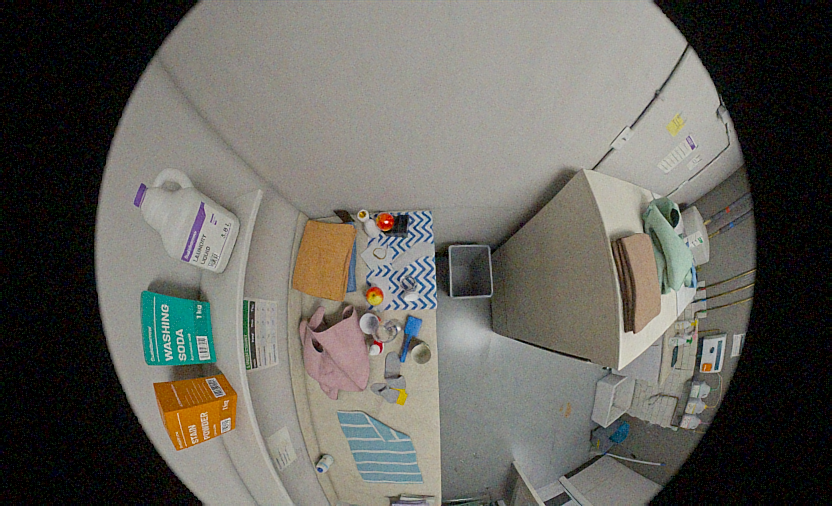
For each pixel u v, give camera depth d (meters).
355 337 0.673
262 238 0.568
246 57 0.127
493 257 1.557
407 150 0.546
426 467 0.541
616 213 0.427
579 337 0.511
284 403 0.495
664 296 0.325
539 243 0.842
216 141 0.271
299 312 0.764
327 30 0.163
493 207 0.922
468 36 0.209
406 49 0.242
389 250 0.856
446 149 0.547
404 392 0.678
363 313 0.783
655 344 0.699
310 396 0.655
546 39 0.170
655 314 0.261
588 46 0.136
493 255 1.555
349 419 0.626
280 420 0.425
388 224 0.791
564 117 0.363
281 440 0.366
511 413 1.309
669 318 0.292
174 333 0.109
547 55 0.207
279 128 0.363
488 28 0.184
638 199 0.451
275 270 0.643
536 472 0.963
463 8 0.148
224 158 0.326
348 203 0.824
